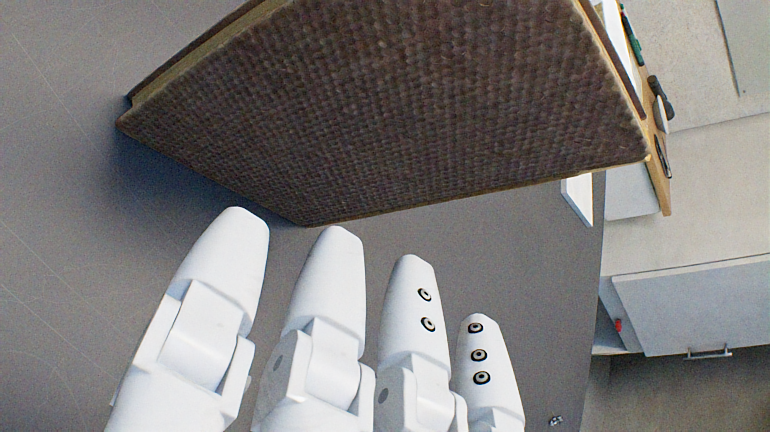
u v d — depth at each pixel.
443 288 0.392
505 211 0.498
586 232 0.701
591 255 0.706
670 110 1.307
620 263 1.294
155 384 0.053
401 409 0.079
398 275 0.113
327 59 0.154
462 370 0.106
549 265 0.569
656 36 1.228
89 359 0.183
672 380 2.315
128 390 0.052
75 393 0.174
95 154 0.200
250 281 0.077
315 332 0.080
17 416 0.153
